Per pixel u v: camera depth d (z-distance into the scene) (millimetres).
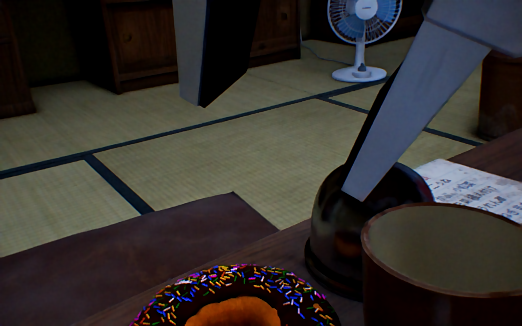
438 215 239
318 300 254
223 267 284
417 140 1413
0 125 1718
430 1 88
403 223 240
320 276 311
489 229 230
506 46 86
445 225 240
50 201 1190
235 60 145
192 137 1533
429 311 188
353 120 1595
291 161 1328
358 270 295
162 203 1149
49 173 1338
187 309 258
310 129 1543
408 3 2919
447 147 1356
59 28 2177
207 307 266
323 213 304
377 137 116
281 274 273
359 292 296
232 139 1500
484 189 393
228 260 344
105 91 2067
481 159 472
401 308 195
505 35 85
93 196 1201
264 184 1210
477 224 233
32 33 2130
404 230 242
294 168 1286
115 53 1985
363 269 215
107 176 1302
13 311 742
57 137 1589
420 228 242
